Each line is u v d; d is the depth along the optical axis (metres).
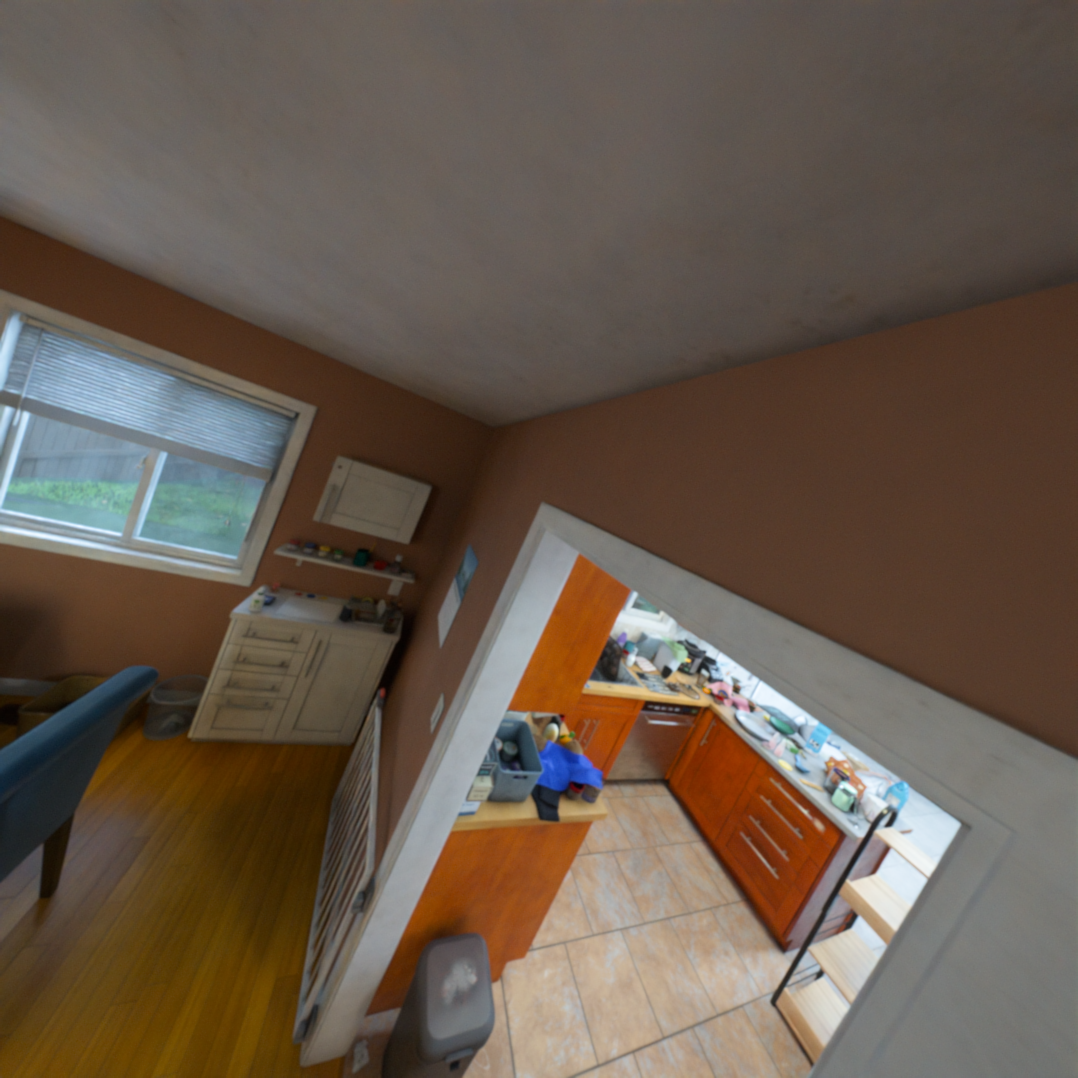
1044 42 0.152
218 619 1.971
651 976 1.572
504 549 1.149
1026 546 0.215
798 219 0.264
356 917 1.062
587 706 2.259
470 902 1.221
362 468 1.870
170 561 1.829
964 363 0.274
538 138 0.277
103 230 1.028
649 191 0.286
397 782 1.268
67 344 1.536
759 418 0.429
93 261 1.498
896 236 0.251
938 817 3.898
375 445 2.033
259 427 1.833
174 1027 1.038
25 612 1.689
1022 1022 0.158
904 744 0.221
